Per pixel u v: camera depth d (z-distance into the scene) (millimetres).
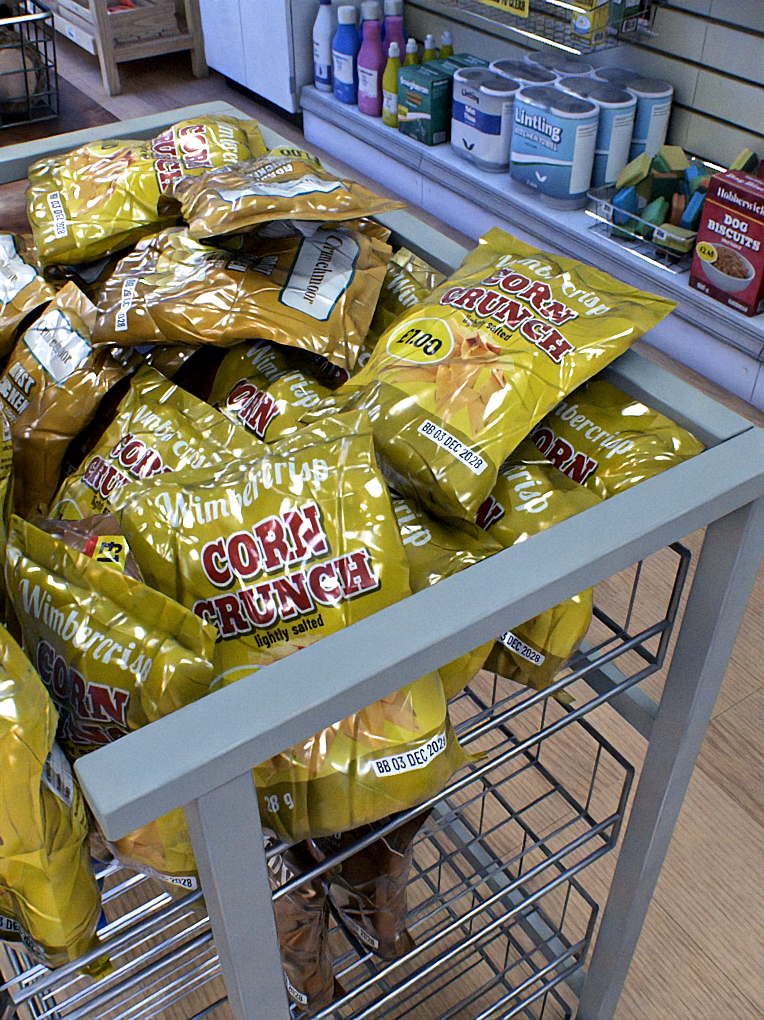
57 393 662
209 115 816
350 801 466
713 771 1384
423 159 2683
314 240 645
